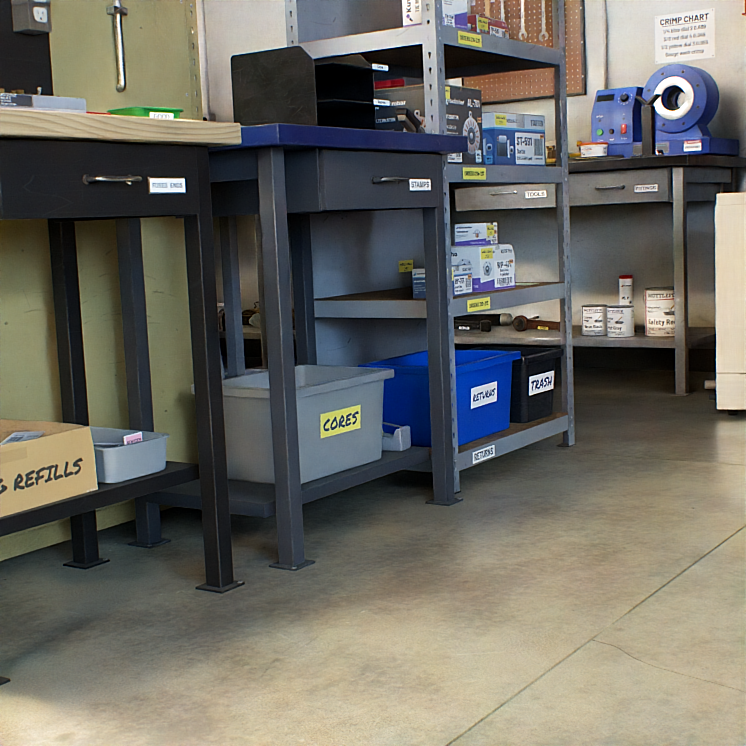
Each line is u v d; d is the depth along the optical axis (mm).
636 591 2273
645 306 4892
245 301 6666
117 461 2273
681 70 4794
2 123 1861
